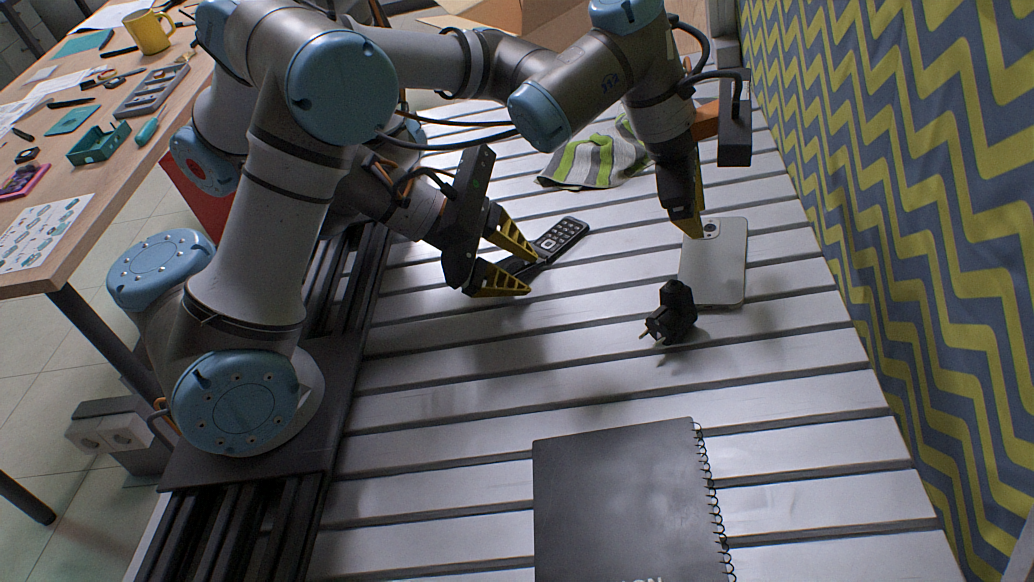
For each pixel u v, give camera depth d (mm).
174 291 593
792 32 761
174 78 1656
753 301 763
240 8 562
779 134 912
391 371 804
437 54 635
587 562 577
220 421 532
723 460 628
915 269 514
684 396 687
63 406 2122
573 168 996
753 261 797
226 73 708
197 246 625
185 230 644
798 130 805
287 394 555
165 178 3077
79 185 1388
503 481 665
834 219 712
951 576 519
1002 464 425
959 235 433
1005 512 432
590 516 606
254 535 678
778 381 674
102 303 2478
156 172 3141
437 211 765
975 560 491
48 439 2031
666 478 615
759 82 991
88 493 1844
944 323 477
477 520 642
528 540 616
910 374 561
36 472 1946
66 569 1685
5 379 2288
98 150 1431
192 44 1824
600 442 657
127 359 1366
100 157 1442
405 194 744
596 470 637
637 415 683
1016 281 374
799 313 727
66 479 1899
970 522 489
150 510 1755
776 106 903
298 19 504
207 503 714
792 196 863
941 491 535
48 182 1432
